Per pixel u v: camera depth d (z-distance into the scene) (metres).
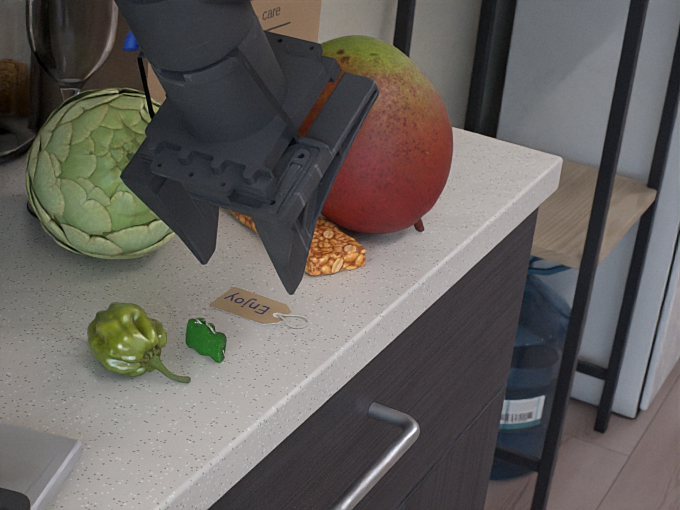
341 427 0.820
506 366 1.133
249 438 0.677
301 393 0.721
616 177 2.076
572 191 2.006
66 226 0.779
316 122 0.679
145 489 0.622
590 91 2.110
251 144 0.650
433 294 0.871
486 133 2.378
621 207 1.970
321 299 0.809
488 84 2.310
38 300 0.773
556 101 2.144
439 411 0.996
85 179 0.762
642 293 2.194
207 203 0.730
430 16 1.984
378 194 0.845
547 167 1.039
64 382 0.697
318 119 0.680
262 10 1.010
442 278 0.878
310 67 0.669
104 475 0.628
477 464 1.145
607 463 2.175
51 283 0.793
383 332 0.807
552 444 1.925
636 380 2.259
